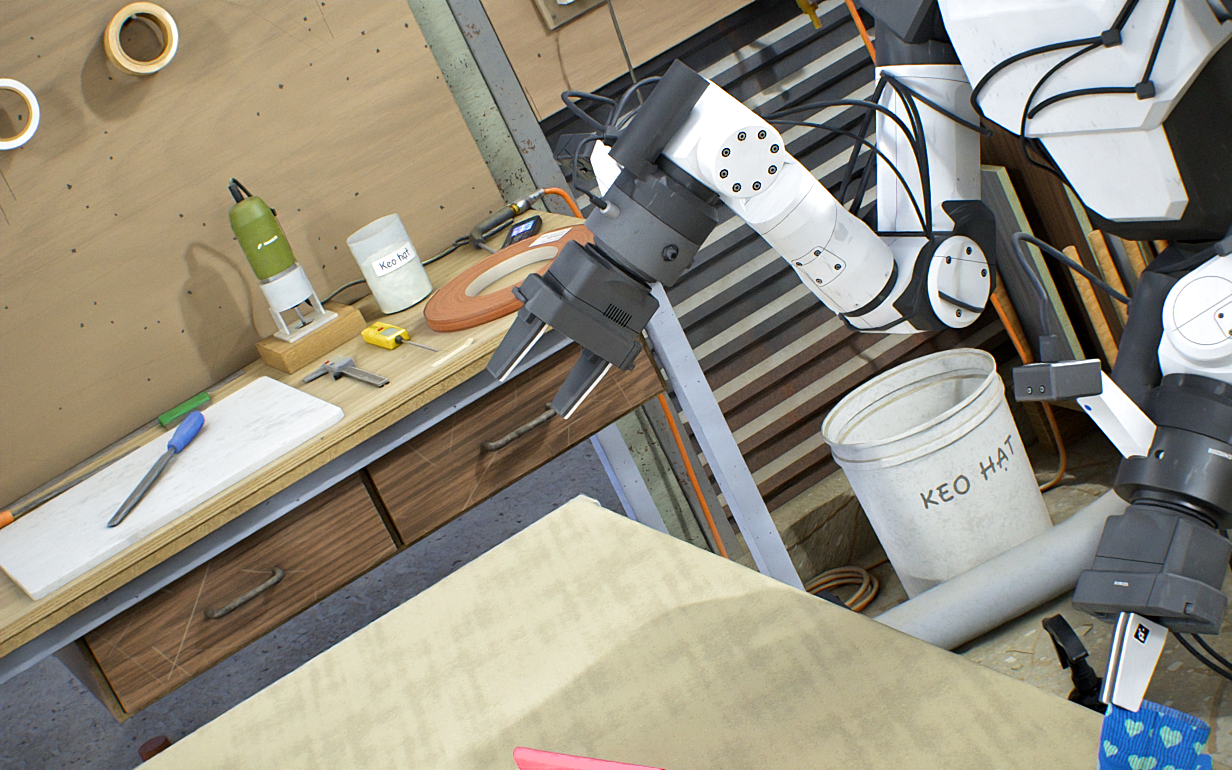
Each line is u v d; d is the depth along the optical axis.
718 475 4.187
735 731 2.369
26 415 4.308
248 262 4.417
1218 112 2.193
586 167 2.385
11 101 4.240
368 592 5.898
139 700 3.886
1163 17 2.134
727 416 4.919
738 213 2.342
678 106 2.245
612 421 4.134
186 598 3.895
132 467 4.140
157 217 4.351
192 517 3.829
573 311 2.269
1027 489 4.526
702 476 4.803
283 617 3.954
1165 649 4.135
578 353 4.080
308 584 3.963
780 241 2.335
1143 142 2.223
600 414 4.105
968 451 4.440
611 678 2.583
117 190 4.321
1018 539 4.507
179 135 4.349
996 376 4.515
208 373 4.414
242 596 3.888
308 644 5.772
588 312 2.280
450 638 2.851
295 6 4.396
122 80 4.303
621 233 2.260
